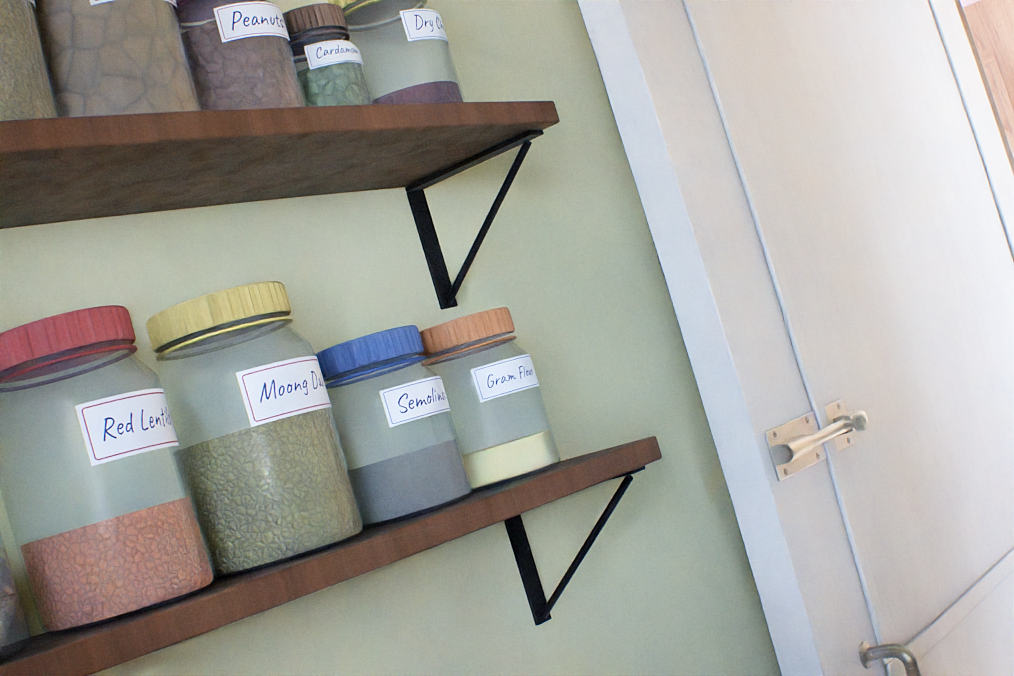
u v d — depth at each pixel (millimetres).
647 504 1278
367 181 1065
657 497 1293
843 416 1129
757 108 1181
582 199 1321
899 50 1513
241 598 733
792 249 1162
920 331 1339
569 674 1141
